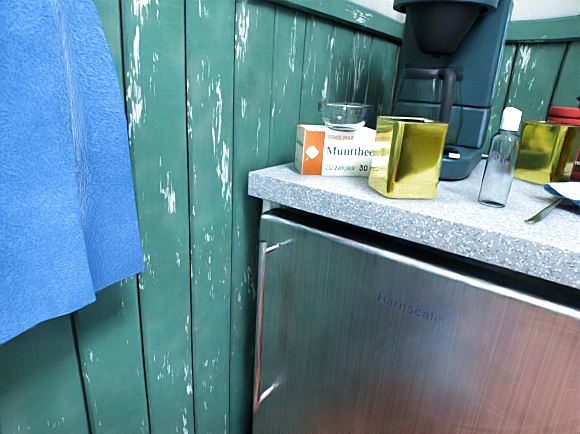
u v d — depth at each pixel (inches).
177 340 25.23
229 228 26.71
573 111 29.10
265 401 30.09
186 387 27.05
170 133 21.00
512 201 22.66
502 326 18.31
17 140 12.70
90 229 15.78
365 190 22.99
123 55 18.00
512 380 18.57
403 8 27.97
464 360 19.80
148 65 19.01
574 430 17.56
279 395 28.95
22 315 13.63
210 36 21.58
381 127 22.16
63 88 13.33
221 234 26.19
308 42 29.00
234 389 32.03
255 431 31.77
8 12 11.99
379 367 23.03
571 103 34.05
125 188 16.78
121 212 16.84
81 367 20.07
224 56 22.75
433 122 21.53
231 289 28.81
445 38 25.61
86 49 14.26
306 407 27.52
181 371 26.24
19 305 13.49
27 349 17.38
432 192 21.77
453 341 19.93
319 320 24.97
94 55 14.55
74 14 13.68
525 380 18.21
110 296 20.34
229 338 29.76
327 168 25.82
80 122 14.57
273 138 28.38
